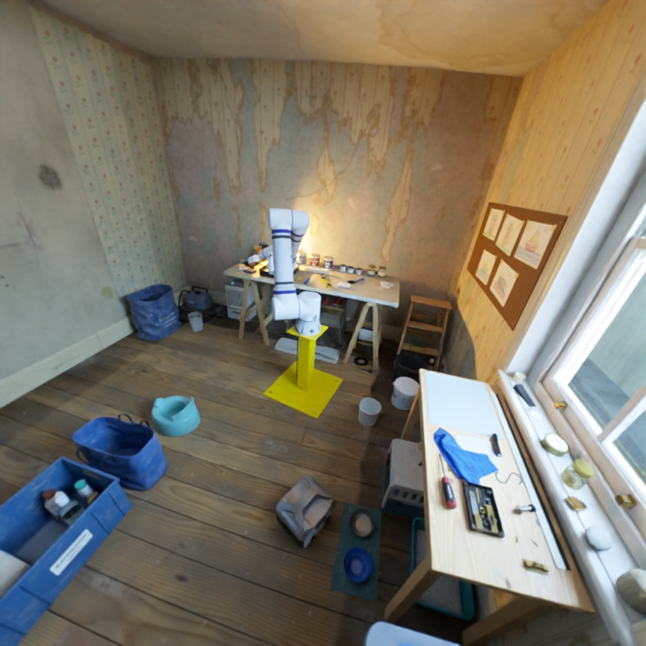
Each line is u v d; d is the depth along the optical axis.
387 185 2.418
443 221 2.459
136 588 1.082
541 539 0.760
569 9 1.135
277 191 2.655
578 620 0.687
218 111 2.408
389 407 2.220
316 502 1.336
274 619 1.055
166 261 3.009
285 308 1.783
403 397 2.140
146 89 2.318
